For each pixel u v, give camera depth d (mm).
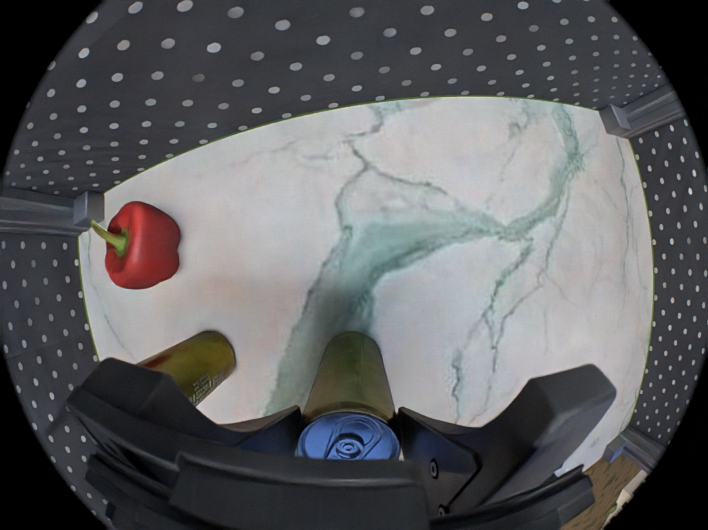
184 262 241
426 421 91
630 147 235
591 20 70
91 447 153
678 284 170
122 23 53
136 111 141
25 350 98
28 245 133
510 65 174
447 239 239
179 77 130
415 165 238
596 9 51
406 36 143
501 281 240
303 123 238
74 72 56
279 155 239
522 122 237
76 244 236
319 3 104
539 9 90
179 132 198
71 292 217
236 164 239
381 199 239
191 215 240
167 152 224
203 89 155
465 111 237
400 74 193
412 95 230
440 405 242
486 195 238
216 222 240
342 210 240
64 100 70
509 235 239
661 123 131
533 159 237
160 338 243
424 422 90
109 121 132
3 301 68
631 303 239
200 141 229
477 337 241
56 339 169
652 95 114
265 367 242
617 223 237
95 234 242
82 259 242
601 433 243
